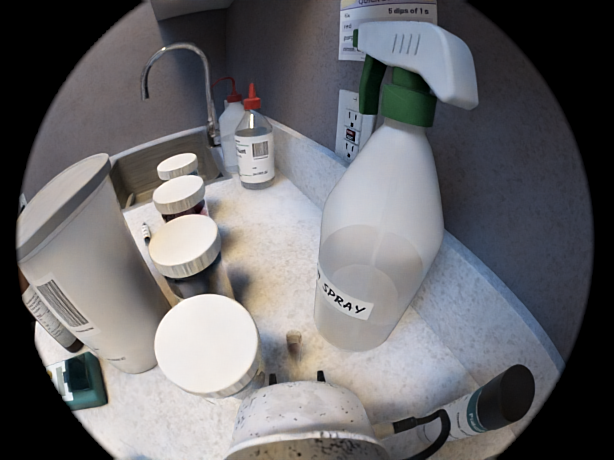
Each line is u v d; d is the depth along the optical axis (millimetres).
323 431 67
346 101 263
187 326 112
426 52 68
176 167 268
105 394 140
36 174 461
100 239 113
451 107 151
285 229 356
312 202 413
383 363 204
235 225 361
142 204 410
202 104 824
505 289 145
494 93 107
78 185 94
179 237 166
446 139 170
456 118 151
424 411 160
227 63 735
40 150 423
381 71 121
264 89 490
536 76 61
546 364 88
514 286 141
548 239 103
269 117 516
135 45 477
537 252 115
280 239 339
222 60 733
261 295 266
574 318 73
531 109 82
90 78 437
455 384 175
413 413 160
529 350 110
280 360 208
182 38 576
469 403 97
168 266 146
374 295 147
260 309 251
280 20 313
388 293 145
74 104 455
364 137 261
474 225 172
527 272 126
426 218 120
